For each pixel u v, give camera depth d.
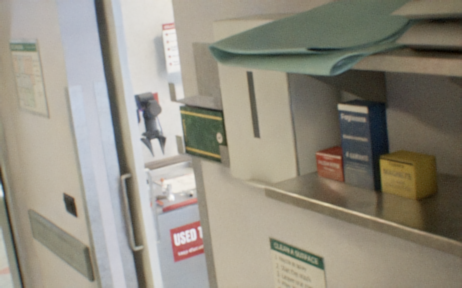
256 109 1.575
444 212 1.123
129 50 4.069
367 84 1.389
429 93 1.321
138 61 4.102
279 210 1.822
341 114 1.308
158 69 4.166
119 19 2.925
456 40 0.970
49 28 2.997
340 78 1.356
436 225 1.074
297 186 1.364
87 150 3.004
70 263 3.345
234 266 2.075
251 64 1.206
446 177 1.298
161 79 4.182
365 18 1.260
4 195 3.899
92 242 3.073
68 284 3.532
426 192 1.209
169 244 3.537
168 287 3.558
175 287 3.578
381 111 1.265
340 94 1.536
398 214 1.144
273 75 1.497
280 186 1.378
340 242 1.638
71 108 2.951
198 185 2.153
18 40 3.391
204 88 2.005
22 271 3.960
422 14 1.001
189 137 1.973
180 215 3.551
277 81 1.490
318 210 1.265
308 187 1.349
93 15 2.954
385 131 1.274
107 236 3.088
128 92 2.979
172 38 4.128
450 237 1.020
